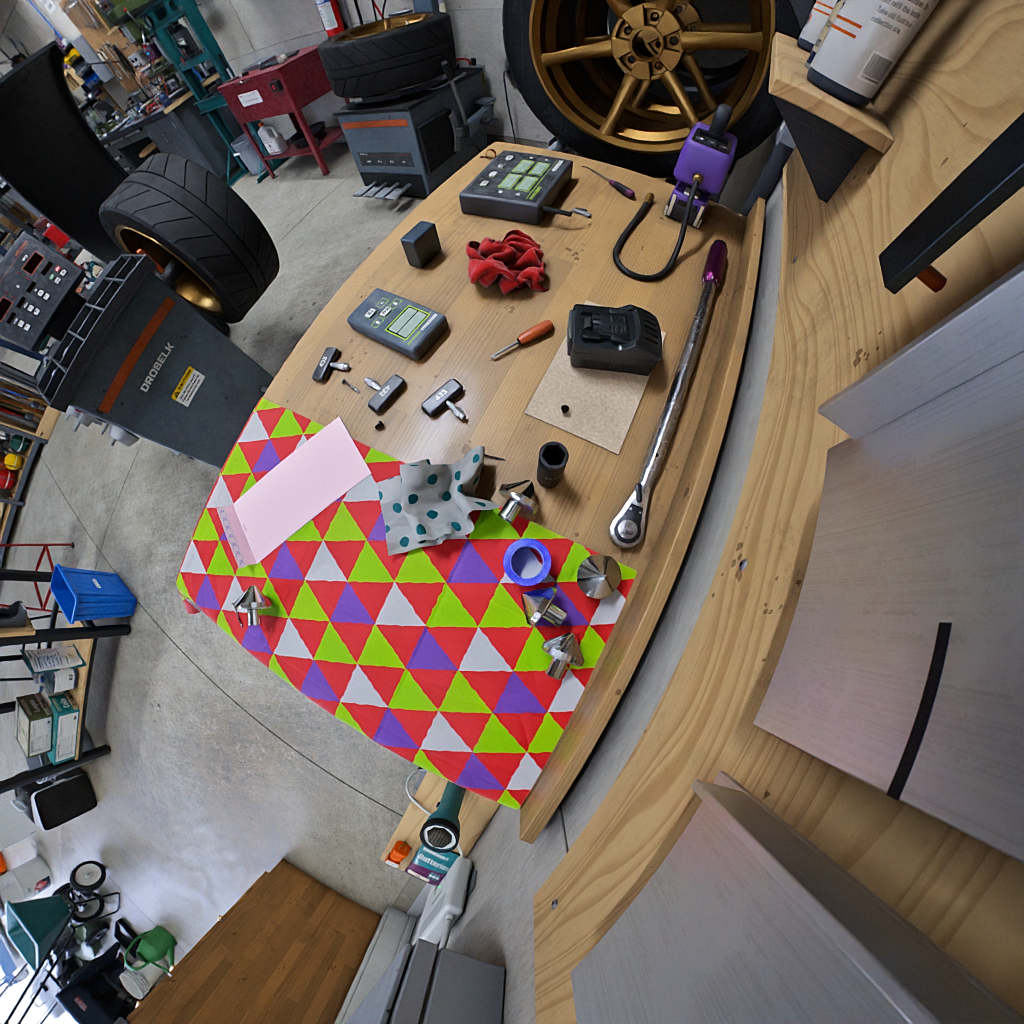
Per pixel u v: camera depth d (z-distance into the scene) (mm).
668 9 259
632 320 392
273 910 775
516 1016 127
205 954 467
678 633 321
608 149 618
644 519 397
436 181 1553
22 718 694
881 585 81
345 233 1624
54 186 429
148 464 1425
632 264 487
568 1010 92
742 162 991
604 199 522
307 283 1560
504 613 404
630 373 441
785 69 125
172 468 1408
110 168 561
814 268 232
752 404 358
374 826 1102
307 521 430
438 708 387
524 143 1678
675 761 187
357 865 1063
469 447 440
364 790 1133
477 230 511
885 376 81
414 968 161
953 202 51
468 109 1306
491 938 249
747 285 409
